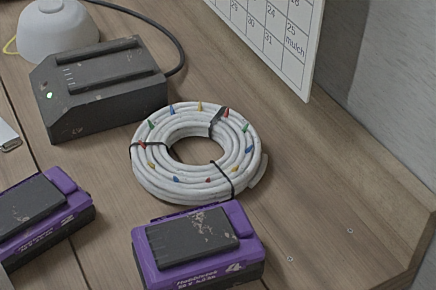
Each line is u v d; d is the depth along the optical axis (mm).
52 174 605
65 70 703
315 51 515
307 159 667
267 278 554
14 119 718
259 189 636
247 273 533
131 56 724
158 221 547
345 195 617
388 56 513
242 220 539
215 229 528
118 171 655
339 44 573
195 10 821
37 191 575
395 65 509
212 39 800
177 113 691
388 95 531
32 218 551
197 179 611
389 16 495
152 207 617
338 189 626
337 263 567
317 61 619
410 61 490
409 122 517
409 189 518
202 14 803
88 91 674
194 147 684
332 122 593
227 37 754
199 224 533
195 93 757
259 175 637
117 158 670
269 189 636
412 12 469
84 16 805
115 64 712
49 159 668
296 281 552
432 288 568
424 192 515
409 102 508
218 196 608
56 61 705
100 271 559
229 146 648
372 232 595
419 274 580
